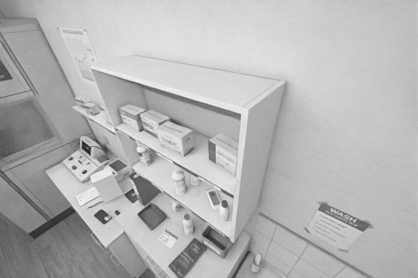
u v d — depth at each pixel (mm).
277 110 590
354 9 394
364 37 406
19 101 1612
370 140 496
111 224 1432
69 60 1539
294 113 587
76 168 1878
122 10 839
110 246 1336
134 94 1016
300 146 632
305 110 562
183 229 1175
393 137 462
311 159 631
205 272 981
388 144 476
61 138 1971
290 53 510
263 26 518
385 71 412
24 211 1944
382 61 407
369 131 487
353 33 413
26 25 1488
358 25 402
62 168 1962
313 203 720
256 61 579
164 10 697
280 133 655
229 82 553
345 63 448
